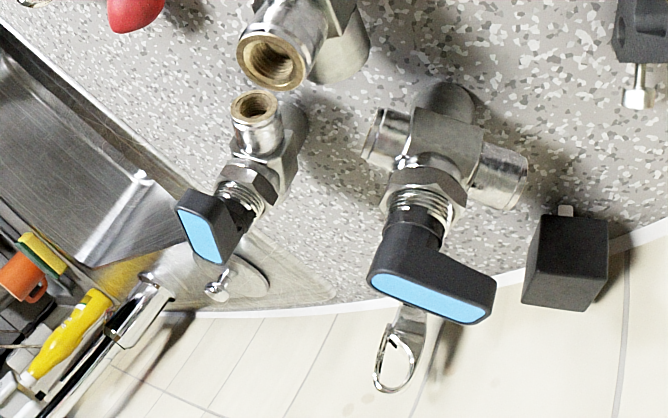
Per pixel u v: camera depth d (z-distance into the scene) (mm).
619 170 88
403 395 140
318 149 183
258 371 260
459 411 106
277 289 281
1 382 480
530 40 99
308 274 241
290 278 260
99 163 751
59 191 711
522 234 126
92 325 663
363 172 172
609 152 89
